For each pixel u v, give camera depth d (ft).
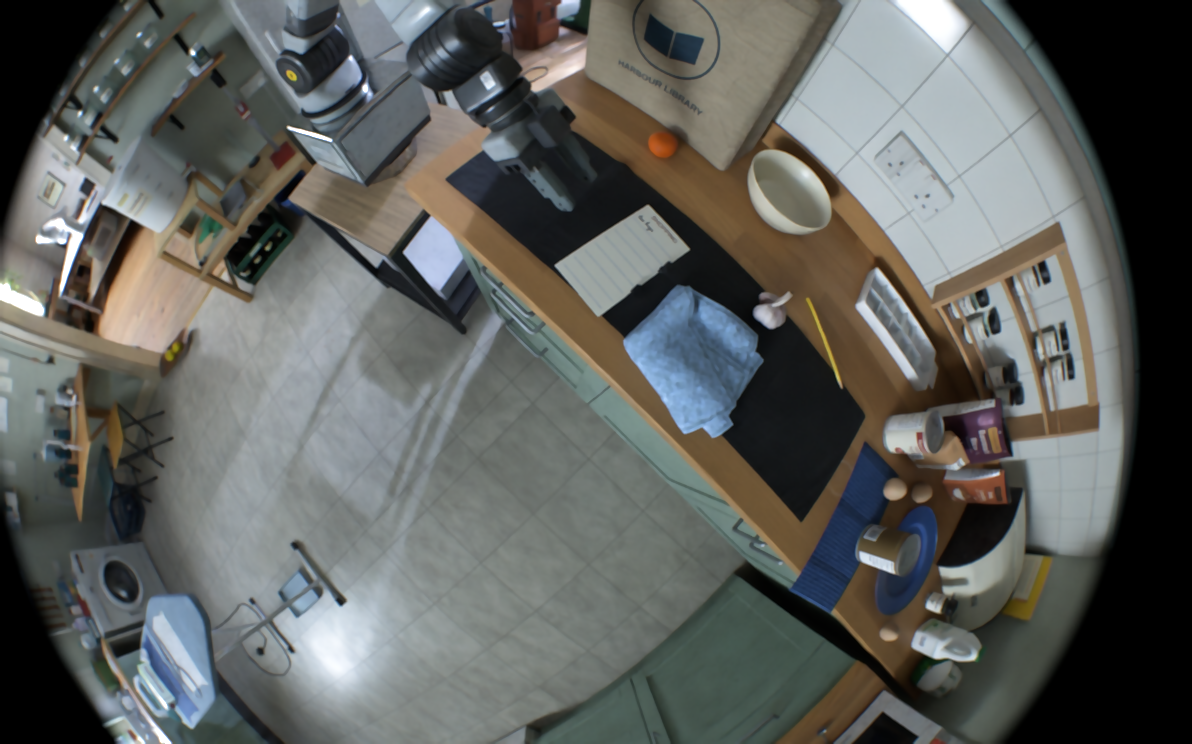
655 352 1.498
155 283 4.815
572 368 2.986
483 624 4.050
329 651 3.818
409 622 4.010
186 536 3.943
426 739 3.572
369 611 4.007
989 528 1.077
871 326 1.659
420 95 2.025
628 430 3.397
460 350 4.643
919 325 1.589
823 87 1.213
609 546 4.271
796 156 1.744
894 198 1.353
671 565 4.230
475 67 0.820
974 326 1.179
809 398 1.592
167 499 4.032
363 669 3.801
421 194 1.742
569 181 1.758
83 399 1.938
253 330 4.646
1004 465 1.283
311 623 3.893
